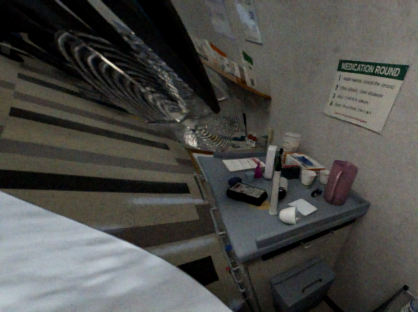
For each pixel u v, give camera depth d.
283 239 0.414
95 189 1.349
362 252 0.881
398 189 0.657
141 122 2.616
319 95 0.772
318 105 0.799
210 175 0.499
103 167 1.566
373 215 0.773
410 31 0.453
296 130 0.983
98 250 0.311
